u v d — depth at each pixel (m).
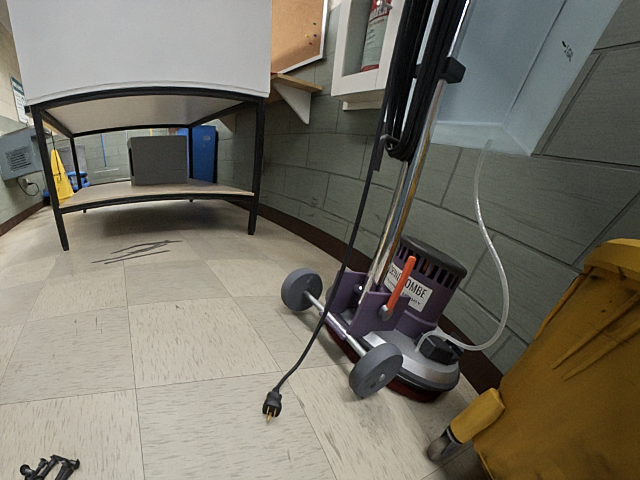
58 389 0.483
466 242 0.280
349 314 0.450
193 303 0.649
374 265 0.330
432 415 0.334
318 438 0.357
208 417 0.411
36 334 0.621
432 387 0.312
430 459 0.278
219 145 1.645
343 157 0.599
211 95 0.574
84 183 2.840
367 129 0.416
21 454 0.392
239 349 0.514
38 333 0.623
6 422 0.439
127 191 1.025
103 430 0.413
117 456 0.379
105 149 3.286
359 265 0.766
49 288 0.806
